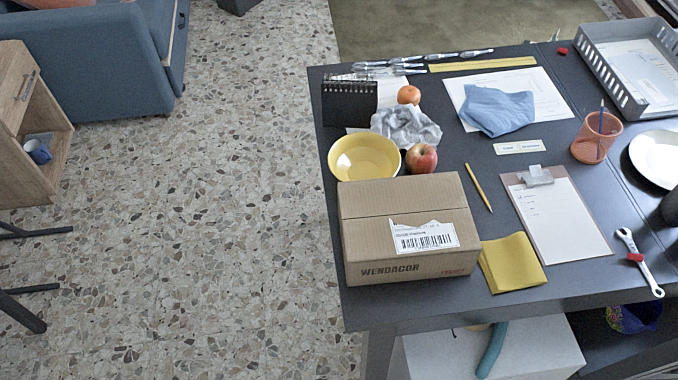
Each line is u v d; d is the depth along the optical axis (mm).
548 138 1219
